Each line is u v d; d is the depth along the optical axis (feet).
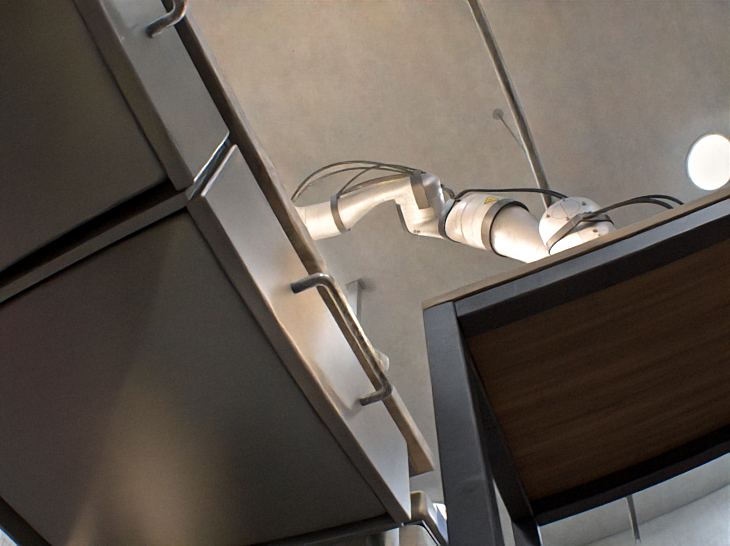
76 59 1.453
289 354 1.837
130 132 1.555
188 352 1.888
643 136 10.507
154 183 1.628
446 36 9.766
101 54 1.455
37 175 1.605
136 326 1.844
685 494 15.347
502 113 10.364
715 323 1.802
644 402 1.951
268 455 2.098
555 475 2.110
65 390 1.982
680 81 9.985
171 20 1.584
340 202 3.975
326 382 1.959
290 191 11.059
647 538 15.342
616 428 2.005
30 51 1.434
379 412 2.390
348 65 10.007
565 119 10.402
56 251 1.777
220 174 1.765
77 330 1.857
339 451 2.084
